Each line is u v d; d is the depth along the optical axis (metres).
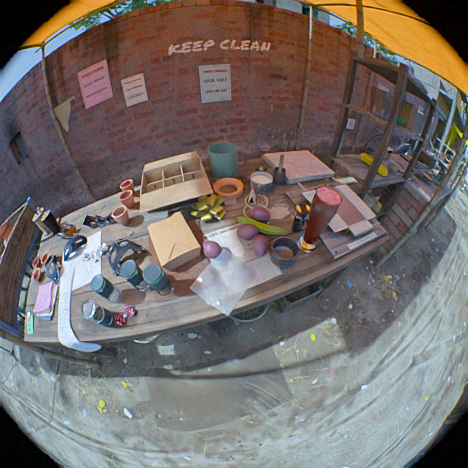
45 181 1.179
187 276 0.568
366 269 1.396
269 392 0.867
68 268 0.573
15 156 0.702
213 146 0.866
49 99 0.585
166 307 0.506
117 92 0.998
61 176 1.276
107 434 0.487
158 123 1.418
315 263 0.593
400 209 1.057
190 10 0.560
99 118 1.099
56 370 0.721
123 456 0.367
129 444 0.485
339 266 0.587
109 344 1.019
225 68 1.173
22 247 0.616
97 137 1.228
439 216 1.894
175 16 0.580
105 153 1.394
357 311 1.169
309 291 1.304
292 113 1.748
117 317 0.461
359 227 0.622
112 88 0.943
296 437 0.615
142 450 0.476
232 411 0.787
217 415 0.766
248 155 2.069
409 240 1.580
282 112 1.715
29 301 0.436
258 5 0.597
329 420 0.663
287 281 0.556
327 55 1.130
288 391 0.862
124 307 0.497
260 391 0.876
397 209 1.088
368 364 0.884
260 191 0.809
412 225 0.921
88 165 1.384
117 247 0.562
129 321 0.469
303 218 0.604
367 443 0.393
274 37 0.949
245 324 1.180
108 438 0.459
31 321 0.373
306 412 0.742
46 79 0.401
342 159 0.932
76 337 0.402
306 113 1.780
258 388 0.890
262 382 0.916
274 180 0.859
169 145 1.644
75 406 0.558
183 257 0.569
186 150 1.761
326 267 0.581
